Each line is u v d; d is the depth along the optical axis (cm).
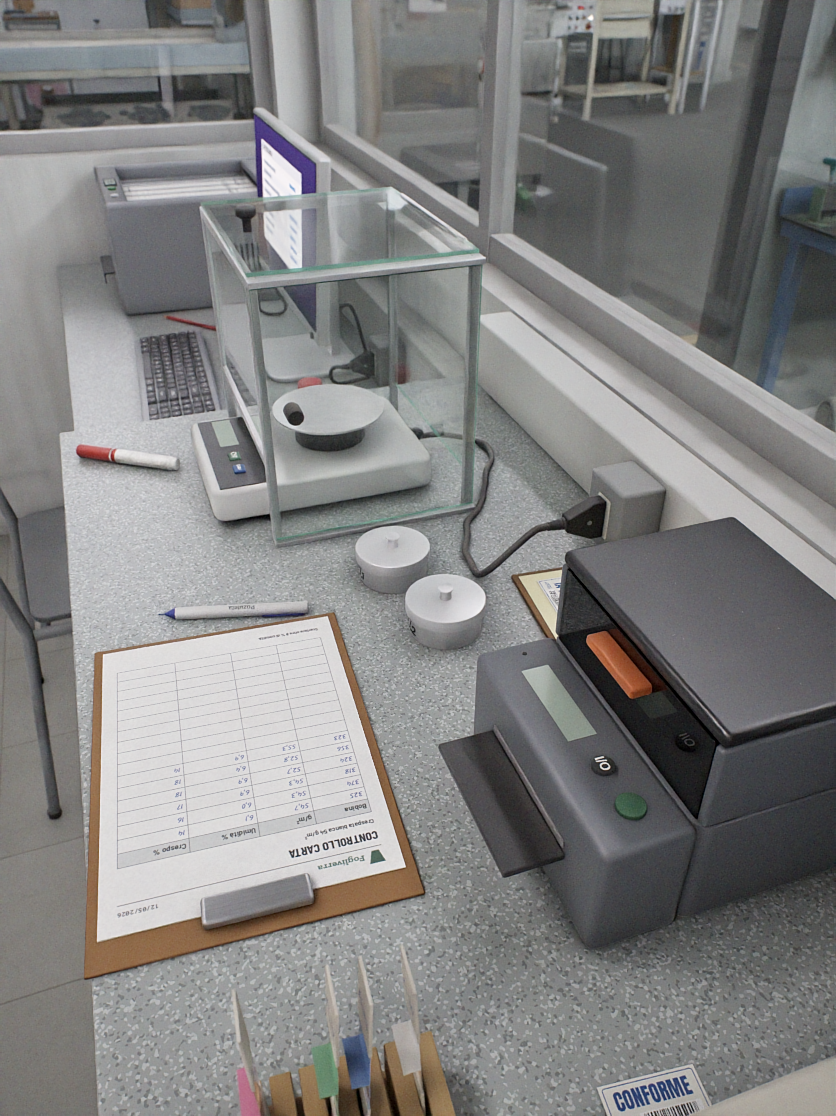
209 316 200.4
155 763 72.2
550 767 59.3
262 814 68.0
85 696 79.2
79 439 119.3
